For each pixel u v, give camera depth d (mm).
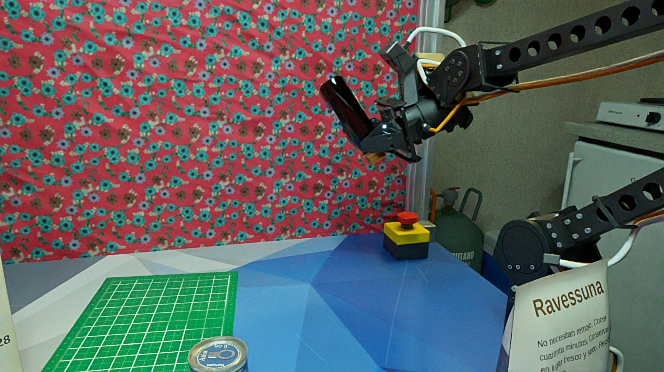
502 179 2210
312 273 853
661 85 1912
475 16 1981
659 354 1264
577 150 1504
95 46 821
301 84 932
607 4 2106
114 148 870
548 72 2124
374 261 908
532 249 575
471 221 1953
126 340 641
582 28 552
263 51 898
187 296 758
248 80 903
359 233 1050
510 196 2244
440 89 684
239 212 963
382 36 953
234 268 867
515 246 596
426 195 1026
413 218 917
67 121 839
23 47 795
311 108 950
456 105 683
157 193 910
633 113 1377
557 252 557
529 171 2233
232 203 955
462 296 782
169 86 868
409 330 680
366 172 1018
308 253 939
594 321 410
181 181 917
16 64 798
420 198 1035
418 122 691
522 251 588
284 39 902
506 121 2138
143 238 925
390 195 1047
